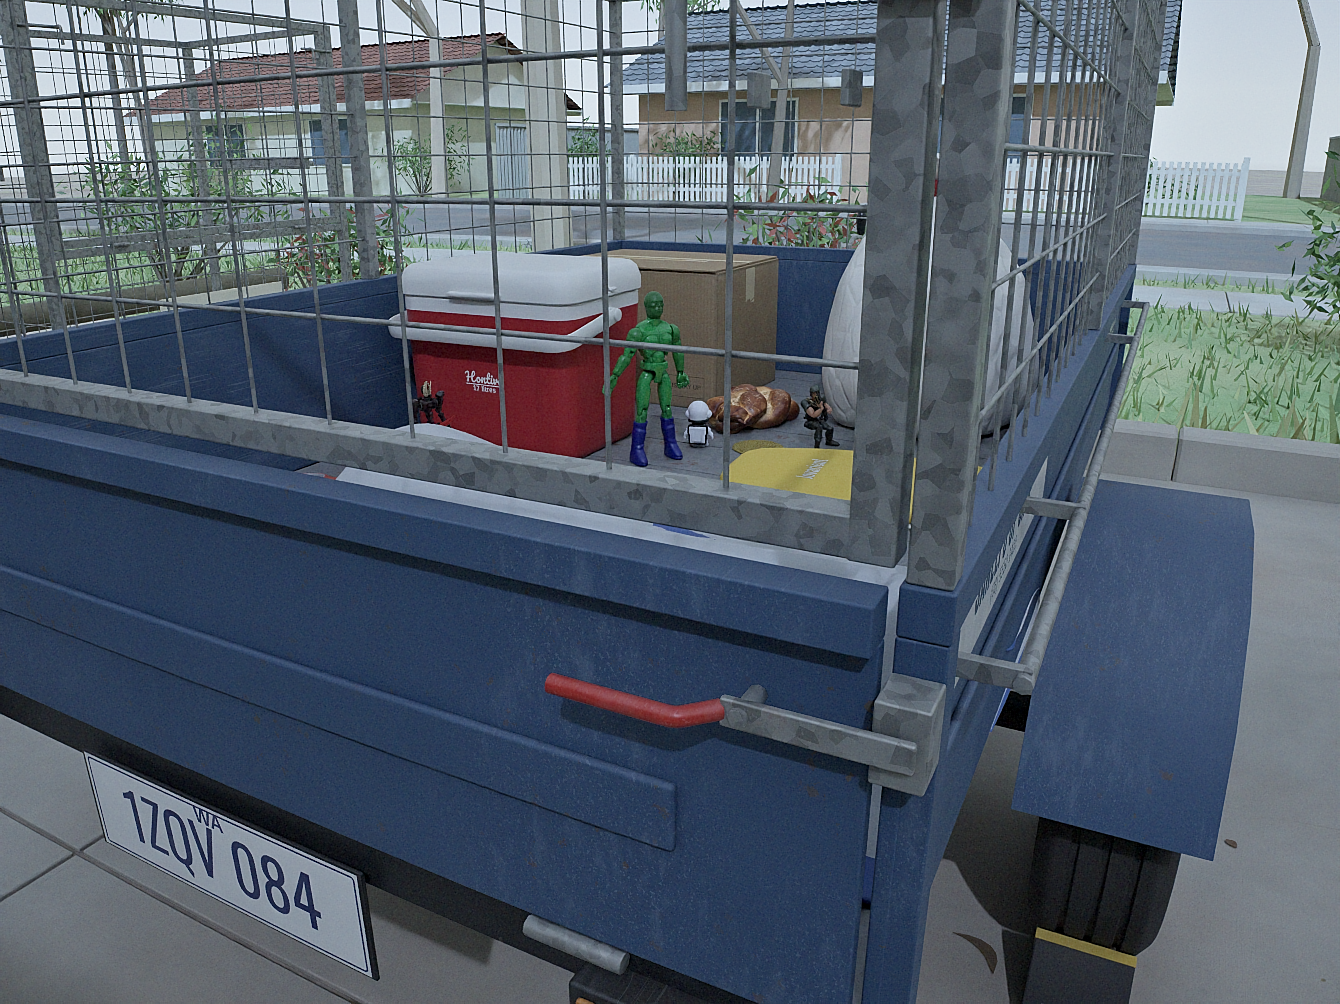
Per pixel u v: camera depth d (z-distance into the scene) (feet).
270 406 5.297
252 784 2.689
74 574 2.816
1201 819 3.228
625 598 1.806
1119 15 3.310
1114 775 3.359
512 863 2.266
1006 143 1.638
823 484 4.914
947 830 2.445
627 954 2.185
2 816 5.218
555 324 5.315
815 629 1.638
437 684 2.203
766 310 7.273
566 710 2.040
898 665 1.702
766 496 1.767
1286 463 10.030
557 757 2.056
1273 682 6.526
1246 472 10.239
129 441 2.526
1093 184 3.337
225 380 5.010
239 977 4.197
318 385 5.582
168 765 2.969
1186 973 4.173
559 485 1.944
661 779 1.962
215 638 2.536
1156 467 10.656
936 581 1.633
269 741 2.586
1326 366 14.946
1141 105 5.437
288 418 2.314
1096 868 3.611
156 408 2.484
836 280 7.564
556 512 3.324
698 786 1.934
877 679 1.684
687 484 1.833
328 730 2.405
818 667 1.725
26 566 2.941
